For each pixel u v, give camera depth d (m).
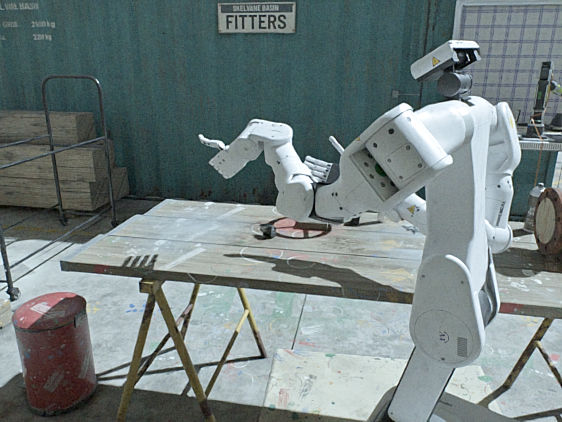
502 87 3.559
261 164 4.279
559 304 1.163
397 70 3.785
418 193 3.990
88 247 1.494
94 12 4.114
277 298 2.660
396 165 0.756
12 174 4.019
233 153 1.253
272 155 1.151
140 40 4.146
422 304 0.967
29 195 4.055
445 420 1.194
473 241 0.925
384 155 0.766
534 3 3.318
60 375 1.727
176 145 4.384
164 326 2.370
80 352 1.773
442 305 0.941
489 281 1.086
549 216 1.392
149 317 1.433
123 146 4.491
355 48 3.815
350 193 0.829
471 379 1.988
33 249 3.328
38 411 1.759
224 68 4.079
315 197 0.933
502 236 1.075
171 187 4.505
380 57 3.810
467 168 0.879
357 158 0.805
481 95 3.604
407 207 1.258
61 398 1.753
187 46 4.054
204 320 2.429
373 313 2.511
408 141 0.743
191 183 4.436
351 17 3.760
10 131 4.071
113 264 1.371
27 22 4.277
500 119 1.043
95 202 4.028
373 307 2.573
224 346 2.207
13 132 4.069
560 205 1.331
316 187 0.939
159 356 2.128
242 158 1.251
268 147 1.174
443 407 1.315
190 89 4.168
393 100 3.861
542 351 1.774
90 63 4.300
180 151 4.392
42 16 4.216
